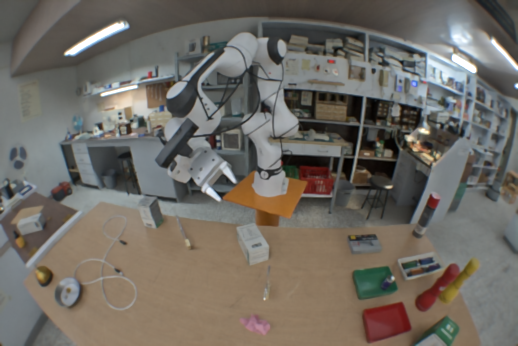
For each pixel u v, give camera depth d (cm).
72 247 48.0
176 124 51.2
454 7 51.3
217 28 198.3
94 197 225.8
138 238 61.0
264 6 154.9
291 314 39.2
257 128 80.9
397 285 41.5
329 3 130.9
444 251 130.2
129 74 227.2
